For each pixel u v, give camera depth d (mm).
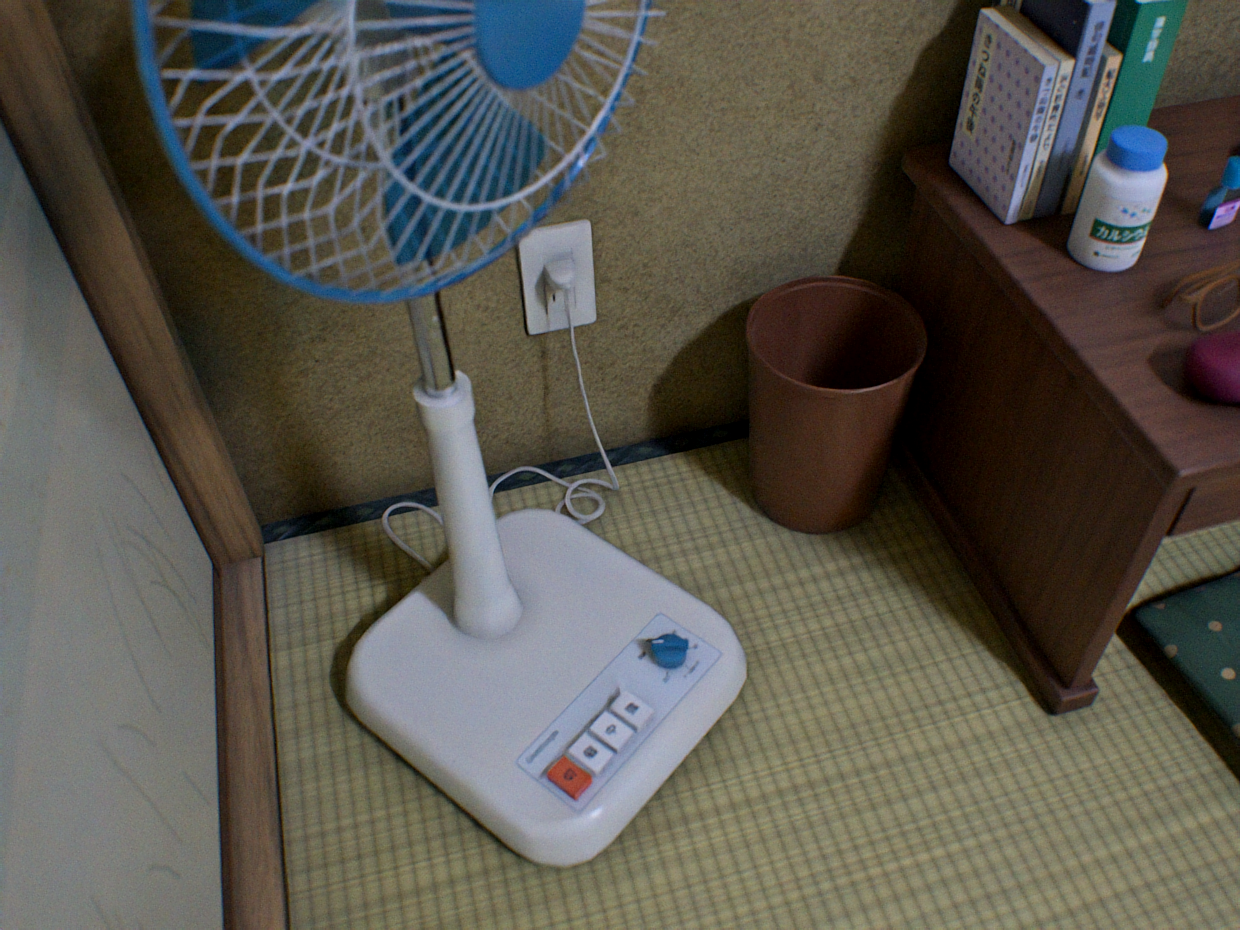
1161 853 895
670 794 950
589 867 907
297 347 1025
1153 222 938
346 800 955
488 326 1068
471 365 1098
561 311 1070
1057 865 893
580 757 910
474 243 996
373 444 1138
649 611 1022
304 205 923
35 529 651
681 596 1033
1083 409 854
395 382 1087
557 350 1114
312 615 1093
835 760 966
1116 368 812
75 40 778
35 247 761
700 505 1176
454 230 574
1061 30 849
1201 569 1094
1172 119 1056
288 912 889
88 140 784
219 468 1039
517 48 522
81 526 735
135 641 798
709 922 872
